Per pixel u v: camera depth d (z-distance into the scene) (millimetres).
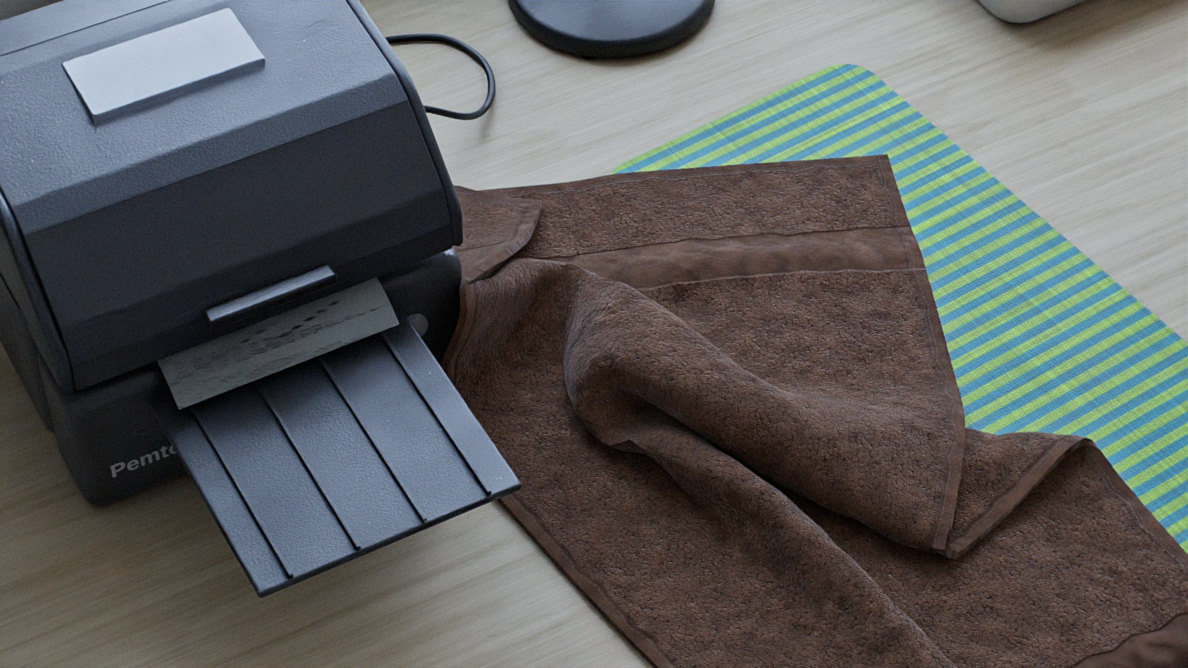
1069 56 1309
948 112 1278
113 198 1023
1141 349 1159
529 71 1301
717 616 1050
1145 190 1237
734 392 1086
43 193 1019
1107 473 1099
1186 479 1104
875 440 1085
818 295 1177
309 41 1081
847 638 1034
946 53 1311
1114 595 1054
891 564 1068
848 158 1244
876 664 1023
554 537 1080
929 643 1023
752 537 1071
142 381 1048
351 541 999
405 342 1076
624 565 1069
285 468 1026
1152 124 1271
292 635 1049
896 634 1025
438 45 1316
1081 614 1047
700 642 1040
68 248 1015
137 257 1024
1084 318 1173
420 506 1012
